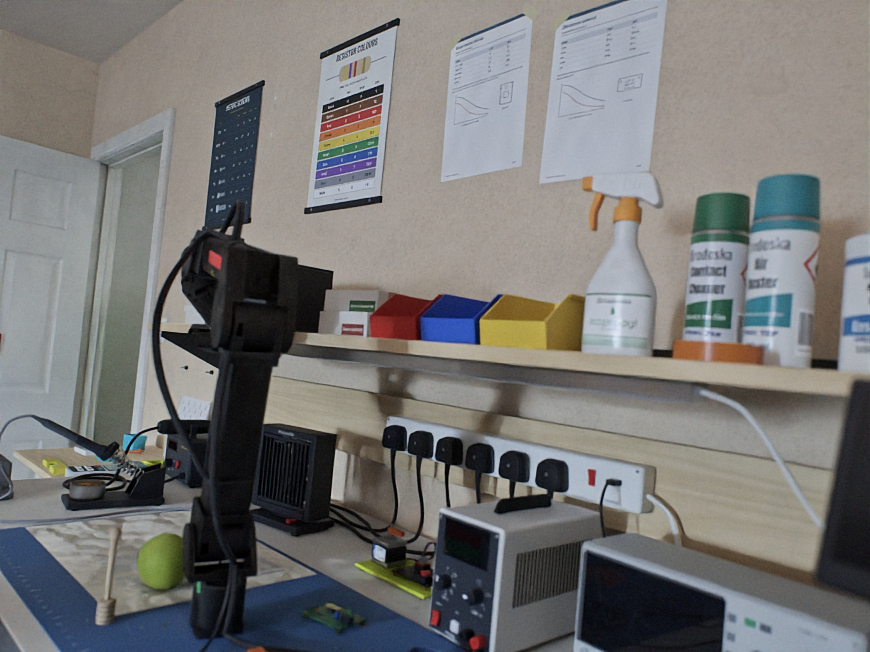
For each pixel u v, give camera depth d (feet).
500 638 2.456
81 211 9.491
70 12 8.537
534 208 3.803
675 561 2.317
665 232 3.208
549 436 3.427
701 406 3.003
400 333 3.174
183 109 7.648
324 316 3.954
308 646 2.462
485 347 2.636
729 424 2.907
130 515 3.956
